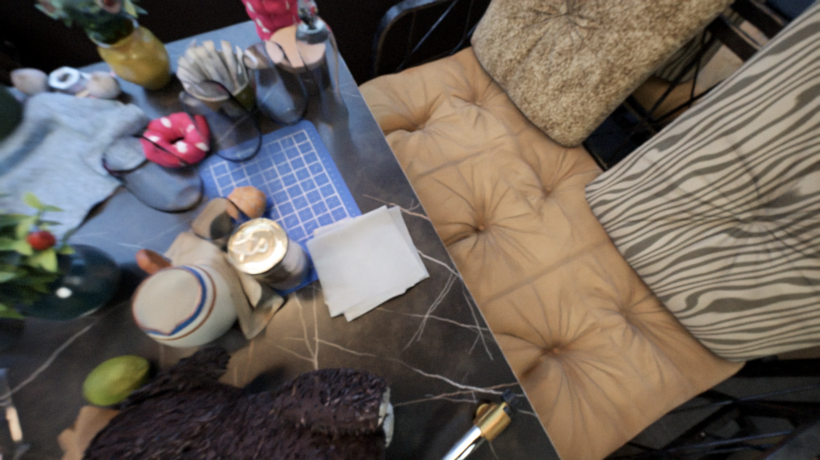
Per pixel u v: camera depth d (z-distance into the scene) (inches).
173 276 16.73
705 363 27.00
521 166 34.40
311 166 21.83
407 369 17.39
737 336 24.34
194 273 14.94
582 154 34.66
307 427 10.51
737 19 29.81
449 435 16.30
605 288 29.95
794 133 19.83
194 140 20.96
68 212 20.06
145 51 21.41
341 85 24.69
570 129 32.51
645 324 30.02
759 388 44.20
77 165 21.26
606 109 30.24
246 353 17.49
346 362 17.45
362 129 23.20
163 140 21.22
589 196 31.98
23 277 13.67
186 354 17.40
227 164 21.73
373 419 9.84
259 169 21.65
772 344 23.41
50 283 14.68
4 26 29.90
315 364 17.37
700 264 24.95
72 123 21.27
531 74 32.70
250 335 16.76
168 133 21.44
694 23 23.67
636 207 27.81
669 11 23.78
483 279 29.16
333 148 22.54
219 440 11.13
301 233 20.03
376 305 18.32
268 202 20.76
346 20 46.69
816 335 21.54
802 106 19.45
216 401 13.01
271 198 20.87
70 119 21.44
